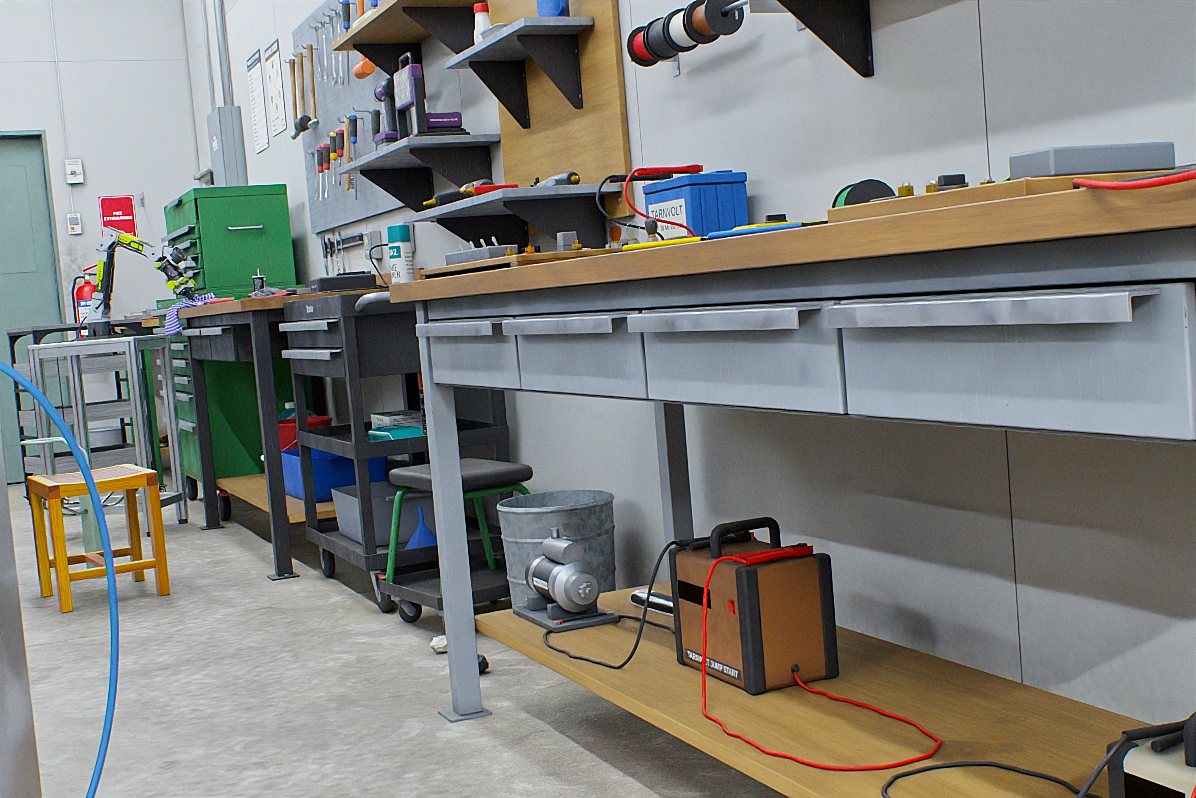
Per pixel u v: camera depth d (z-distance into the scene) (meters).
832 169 2.685
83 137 8.649
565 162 3.755
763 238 1.643
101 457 7.330
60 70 8.586
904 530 2.598
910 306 1.427
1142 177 1.186
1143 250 1.195
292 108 6.207
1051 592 2.260
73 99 8.620
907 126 2.467
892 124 2.505
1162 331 1.180
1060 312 1.236
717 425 3.195
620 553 3.746
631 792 2.506
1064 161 1.338
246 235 6.396
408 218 4.024
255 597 4.554
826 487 2.818
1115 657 2.147
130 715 3.281
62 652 3.995
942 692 2.246
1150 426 1.203
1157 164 1.383
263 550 5.467
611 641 2.750
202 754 2.937
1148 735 1.582
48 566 4.866
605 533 3.501
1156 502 2.041
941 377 1.450
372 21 4.369
